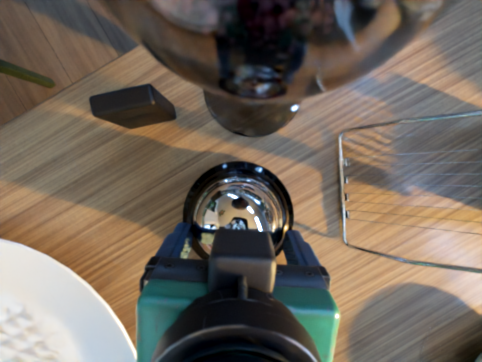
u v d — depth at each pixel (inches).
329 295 4.65
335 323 4.32
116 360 8.34
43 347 8.63
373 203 8.95
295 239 7.56
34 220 8.85
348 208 8.95
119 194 8.87
